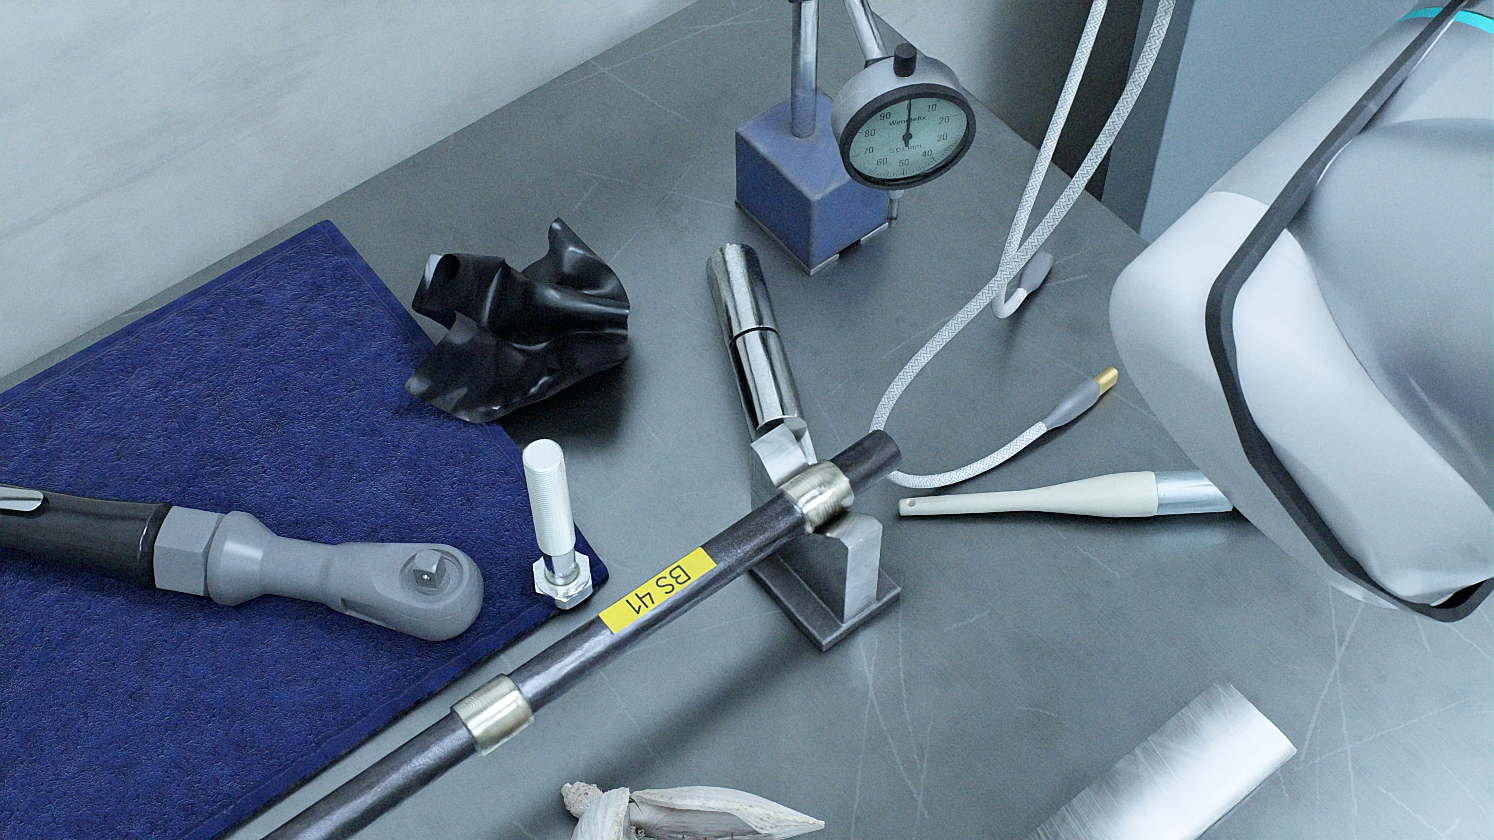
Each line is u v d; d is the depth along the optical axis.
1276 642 0.832
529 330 0.909
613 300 0.901
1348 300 0.374
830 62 1.036
